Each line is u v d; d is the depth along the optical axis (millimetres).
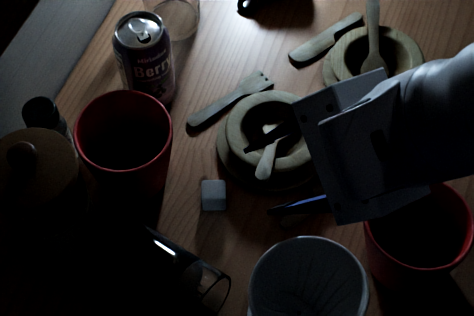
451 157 519
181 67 968
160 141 862
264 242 833
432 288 799
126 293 806
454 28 990
